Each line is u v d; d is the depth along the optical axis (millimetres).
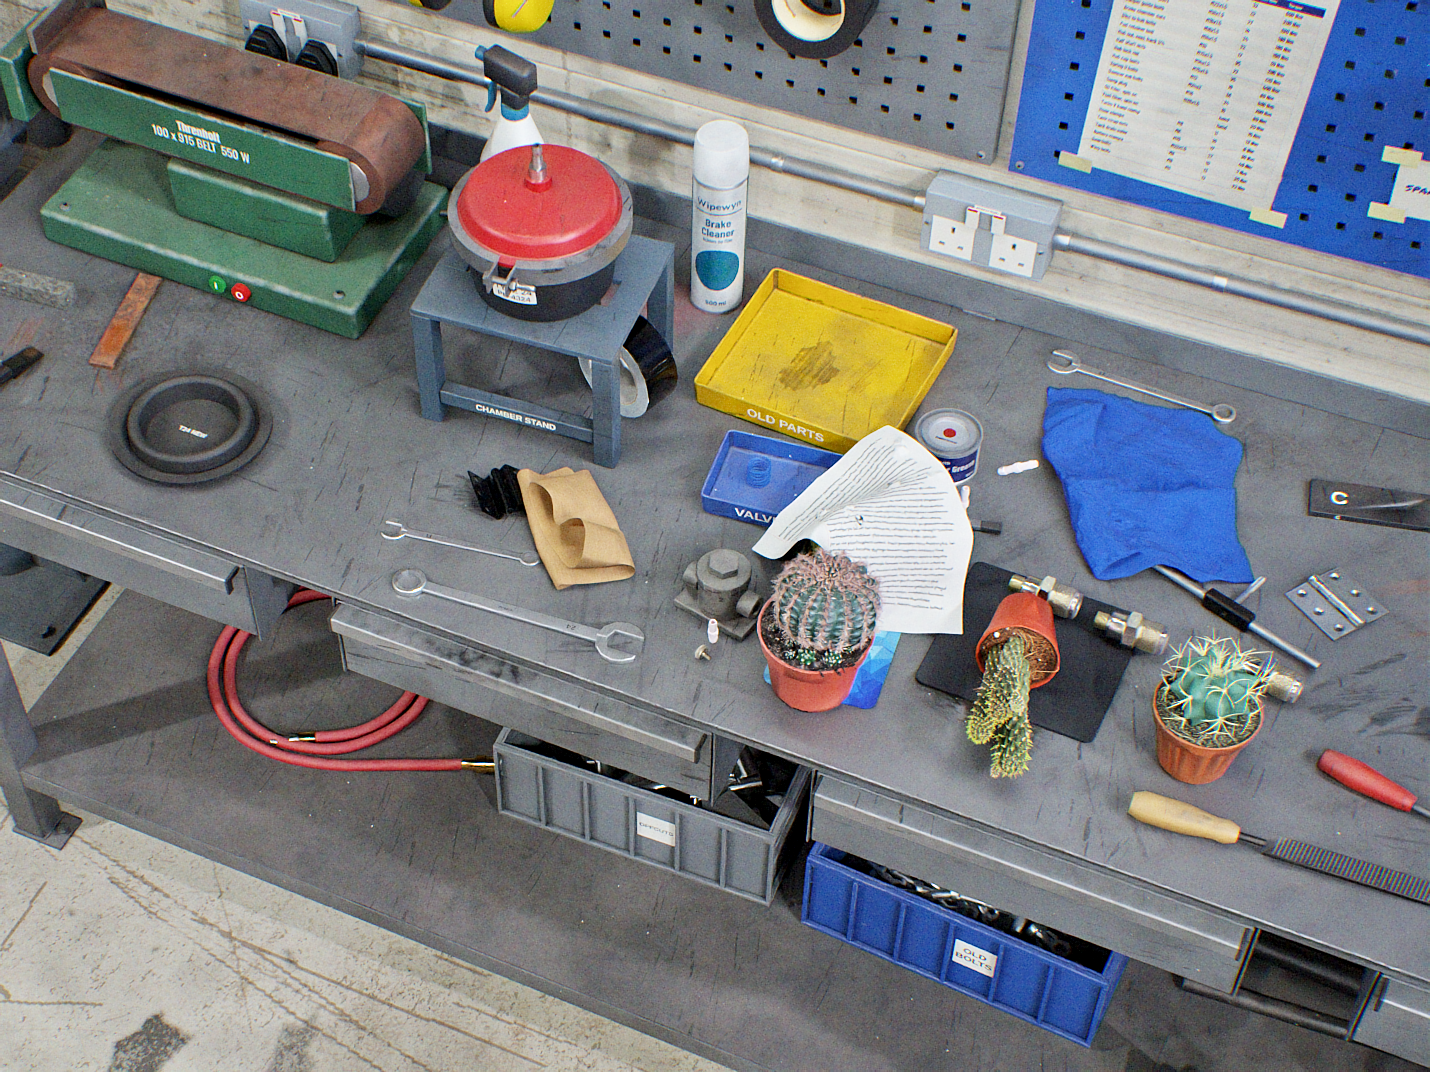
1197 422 2615
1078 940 2990
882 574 2397
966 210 2576
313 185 2657
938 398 2655
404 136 2641
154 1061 3147
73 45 2716
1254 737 2341
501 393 2675
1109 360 2688
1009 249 2599
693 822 2992
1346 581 2462
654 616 2457
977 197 2581
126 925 3285
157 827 3181
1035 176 2540
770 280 2749
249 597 2638
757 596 2417
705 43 2605
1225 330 2615
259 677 3335
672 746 2432
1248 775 2311
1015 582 2437
